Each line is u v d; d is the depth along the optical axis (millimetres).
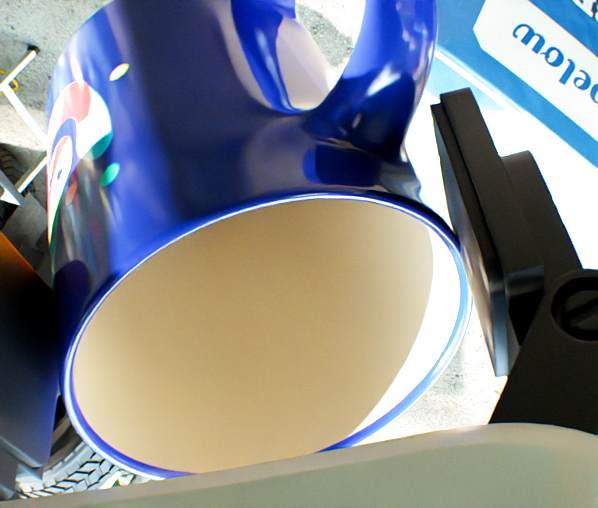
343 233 182
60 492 2288
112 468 2336
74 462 2222
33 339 125
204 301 189
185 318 182
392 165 116
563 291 83
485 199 90
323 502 58
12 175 3320
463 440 59
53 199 135
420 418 4338
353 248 178
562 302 82
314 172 103
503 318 91
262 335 181
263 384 169
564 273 82
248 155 105
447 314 140
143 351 164
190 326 181
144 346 166
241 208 98
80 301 103
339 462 60
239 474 64
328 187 101
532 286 84
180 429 152
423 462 58
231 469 66
